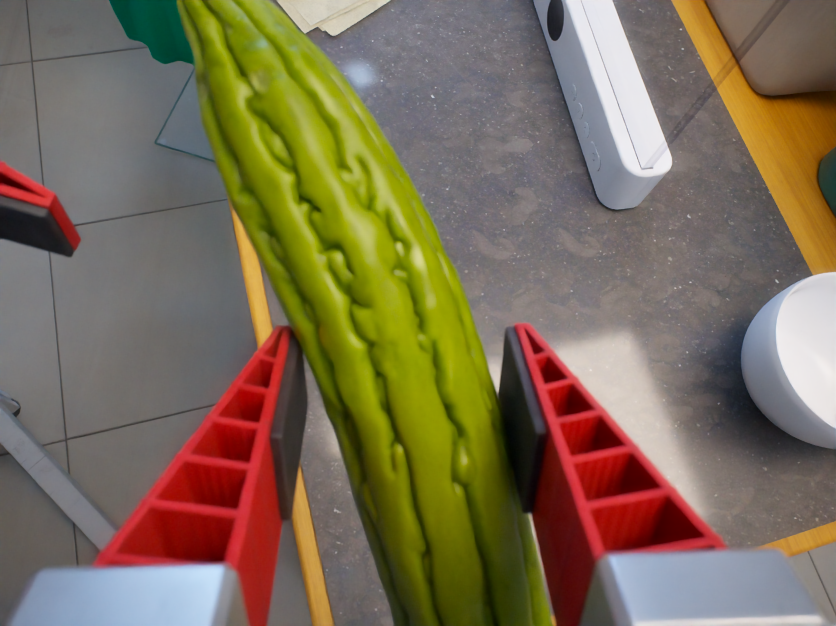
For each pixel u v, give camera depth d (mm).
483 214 444
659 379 415
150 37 1166
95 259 1342
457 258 430
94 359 1268
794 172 492
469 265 429
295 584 1164
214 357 1296
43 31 1531
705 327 432
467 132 468
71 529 1156
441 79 482
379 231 114
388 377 115
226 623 73
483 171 457
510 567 124
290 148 112
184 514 91
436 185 448
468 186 451
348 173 115
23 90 1468
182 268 1357
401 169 127
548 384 117
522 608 126
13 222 124
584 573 89
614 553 82
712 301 440
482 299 421
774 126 506
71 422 1220
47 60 1504
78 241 139
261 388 115
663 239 453
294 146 112
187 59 1236
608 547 99
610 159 432
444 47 494
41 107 1457
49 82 1483
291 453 118
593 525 89
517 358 126
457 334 120
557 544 103
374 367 118
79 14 1561
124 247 1359
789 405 358
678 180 473
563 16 471
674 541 95
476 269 428
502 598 123
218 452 111
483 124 472
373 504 126
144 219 1387
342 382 118
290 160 113
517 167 461
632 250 447
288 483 114
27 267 1320
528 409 114
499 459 124
